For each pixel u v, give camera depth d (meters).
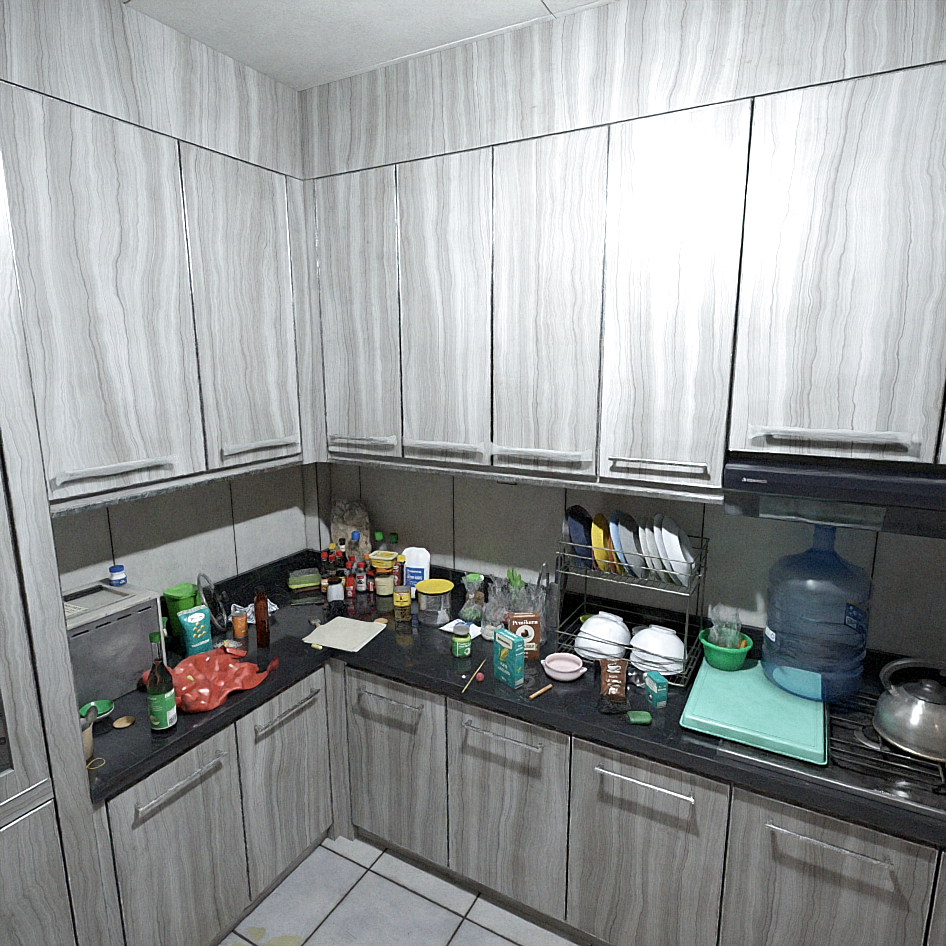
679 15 1.563
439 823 2.085
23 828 1.341
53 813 1.394
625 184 1.692
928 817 1.365
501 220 1.885
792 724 1.636
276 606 2.434
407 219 2.045
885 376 1.478
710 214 1.602
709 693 1.786
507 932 1.954
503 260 1.904
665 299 1.692
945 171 1.360
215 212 1.927
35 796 1.361
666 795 1.659
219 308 1.971
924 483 1.375
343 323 2.250
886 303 1.453
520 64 1.779
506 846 1.959
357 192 2.123
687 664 2.041
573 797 1.805
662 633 1.970
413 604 2.538
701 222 1.616
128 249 1.698
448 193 1.956
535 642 2.061
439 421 2.119
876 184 1.424
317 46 1.863
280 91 2.111
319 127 2.159
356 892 2.102
